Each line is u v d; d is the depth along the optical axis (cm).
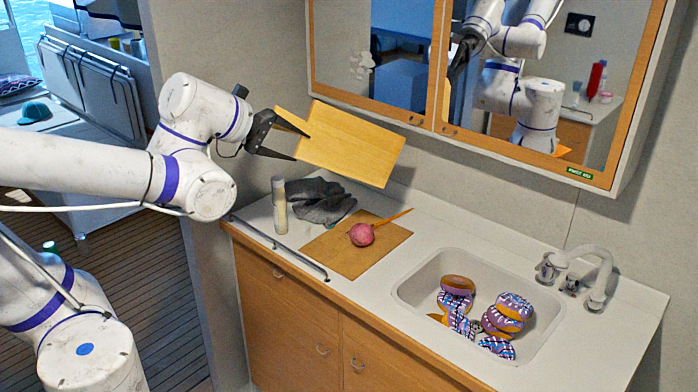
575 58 105.6
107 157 79.9
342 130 129.2
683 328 125.5
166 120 98.3
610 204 126.5
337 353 151.8
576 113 109.8
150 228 311.0
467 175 152.8
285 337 170.8
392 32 134.5
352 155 131.7
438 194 163.3
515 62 114.8
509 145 124.2
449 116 132.5
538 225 142.8
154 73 139.7
